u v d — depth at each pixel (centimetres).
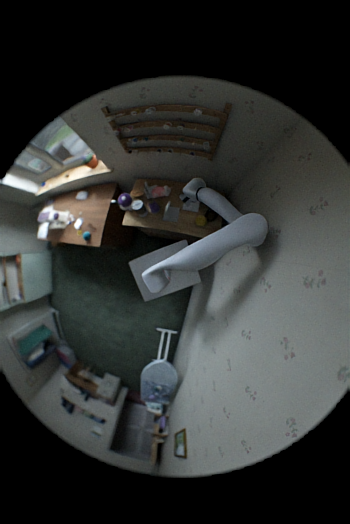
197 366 73.0
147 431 136.1
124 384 213.0
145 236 156.3
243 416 16.1
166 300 171.5
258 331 30.4
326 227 11.0
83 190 75.0
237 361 34.7
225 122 16.5
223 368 41.5
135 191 69.7
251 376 24.4
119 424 131.9
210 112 12.8
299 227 19.5
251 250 44.4
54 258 156.7
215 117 15.7
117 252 159.1
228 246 33.0
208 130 22.6
